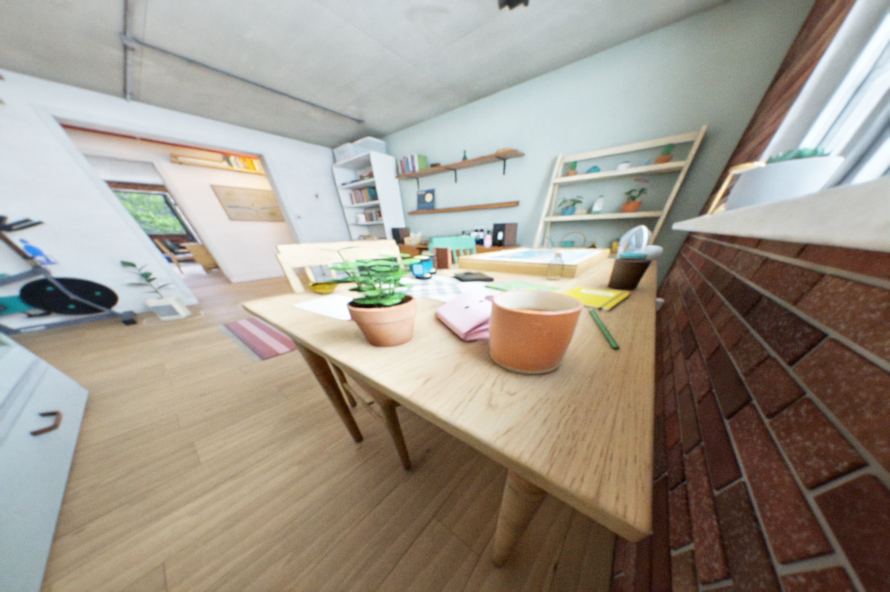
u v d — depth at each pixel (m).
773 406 0.295
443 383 0.220
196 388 1.179
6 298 1.744
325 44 1.429
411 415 0.974
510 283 0.601
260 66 1.603
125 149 2.710
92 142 2.548
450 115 2.275
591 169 1.753
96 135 2.551
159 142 2.690
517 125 2.003
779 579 0.211
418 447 0.828
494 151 2.207
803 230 0.103
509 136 2.076
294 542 0.580
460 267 0.880
